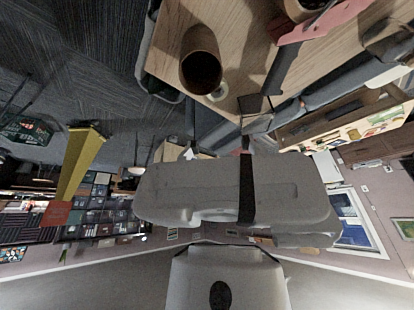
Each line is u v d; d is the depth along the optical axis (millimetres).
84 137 1463
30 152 2210
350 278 1846
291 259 2681
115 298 1693
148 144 2168
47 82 1047
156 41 201
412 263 1573
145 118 1564
